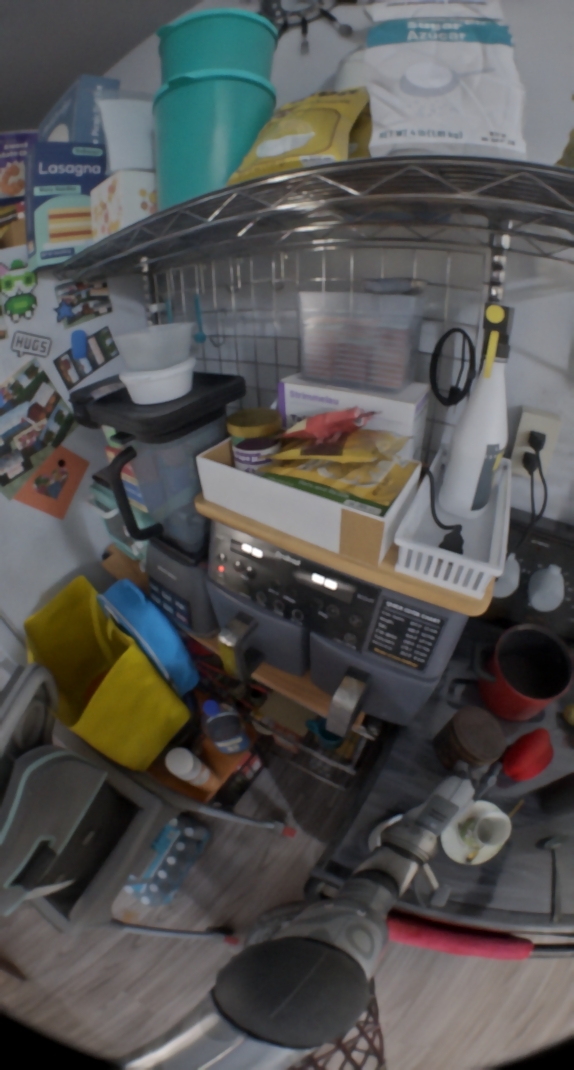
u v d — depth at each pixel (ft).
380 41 0.398
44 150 0.995
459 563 0.965
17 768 0.717
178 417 1.348
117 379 2.201
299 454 1.195
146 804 1.332
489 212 0.987
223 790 2.484
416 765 1.356
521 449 1.661
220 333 2.479
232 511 1.442
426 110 0.512
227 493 1.405
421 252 1.527
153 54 1.186
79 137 1.338
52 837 0.653
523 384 1.595
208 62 0.664
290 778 3.358
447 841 0.950
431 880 0.590
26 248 1.425
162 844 2.060
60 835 0.710
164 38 0.550
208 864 2.252
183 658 2.156
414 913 0.658
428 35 0.335
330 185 0.899
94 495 2.372
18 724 0.923
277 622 1.493
